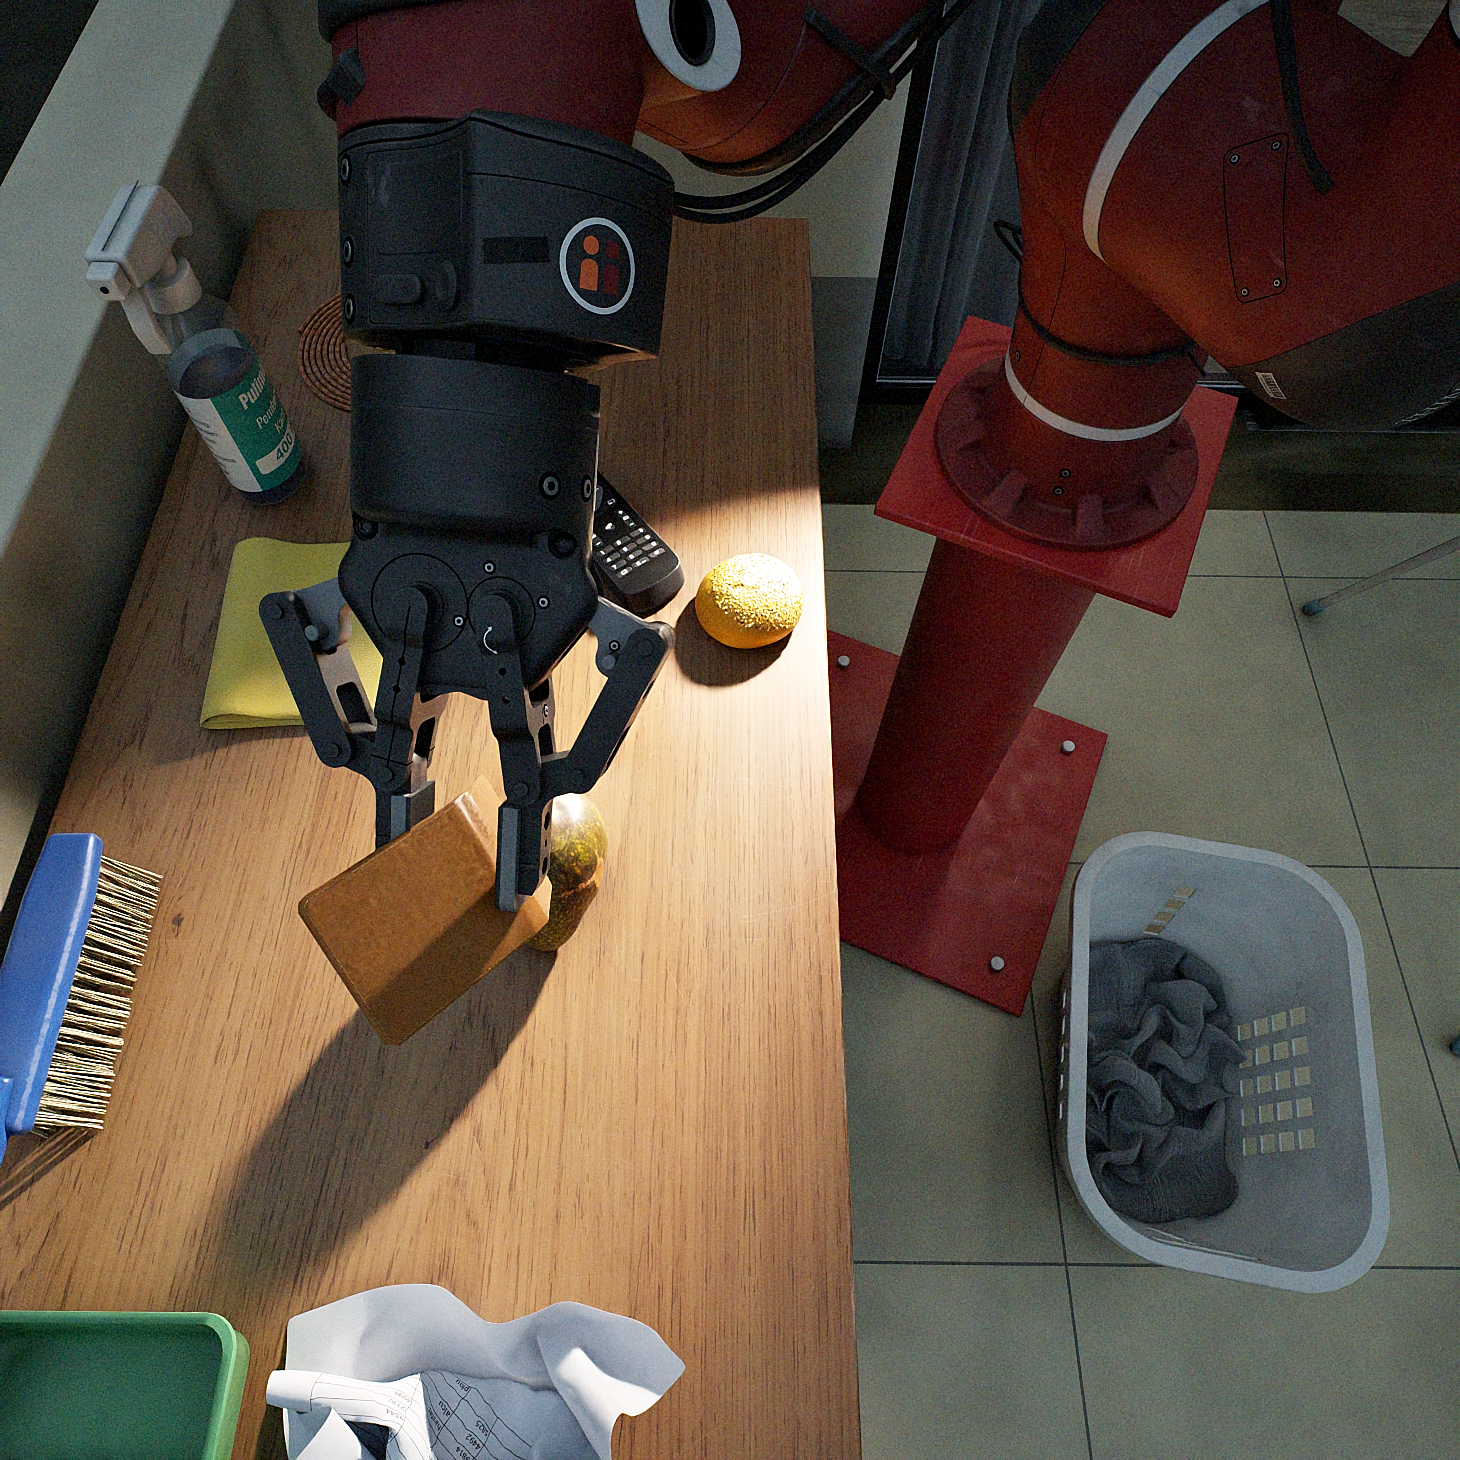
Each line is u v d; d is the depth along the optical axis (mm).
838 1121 578
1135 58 477
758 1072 590
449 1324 519
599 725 328
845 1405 516
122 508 759
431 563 323
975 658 997
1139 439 746
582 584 321
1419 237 403
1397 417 474
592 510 328
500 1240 548
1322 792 1506
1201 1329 1185
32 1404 509
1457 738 1550
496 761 680
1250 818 1485
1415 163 394
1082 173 512
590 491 321
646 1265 544
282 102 1022
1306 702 1576
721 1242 549
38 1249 544
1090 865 1193
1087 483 777
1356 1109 1080
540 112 273
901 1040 1333
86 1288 536
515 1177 563
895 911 1401
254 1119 575
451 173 261
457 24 262
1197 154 463
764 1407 515
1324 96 435
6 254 758
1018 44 590
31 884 575
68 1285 536
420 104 268
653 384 842
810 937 627
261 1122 574
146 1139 570
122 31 893
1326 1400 1154
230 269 919
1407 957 1392
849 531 1720
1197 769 1521
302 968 615
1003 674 1009
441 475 291
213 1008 603
